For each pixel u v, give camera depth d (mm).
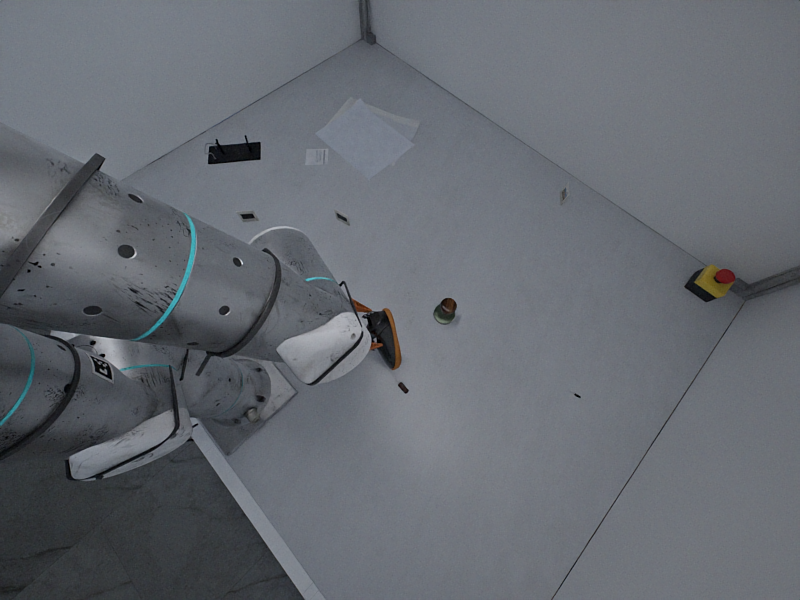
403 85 1201
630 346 847
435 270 921
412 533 690
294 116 1136
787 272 799
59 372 262
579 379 814
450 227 975
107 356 387
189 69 951
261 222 973
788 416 552
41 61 740
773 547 432
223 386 590
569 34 808
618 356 837
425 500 713
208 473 1471
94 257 173
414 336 849
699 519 538
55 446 279
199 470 1475
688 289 906
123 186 199
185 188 1015
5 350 224
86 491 1440
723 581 447
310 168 1051
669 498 613
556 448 755
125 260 184
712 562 475
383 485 722
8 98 742
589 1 739
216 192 1011
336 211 937
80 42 762
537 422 775
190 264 216
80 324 188
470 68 1065
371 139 1099
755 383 658
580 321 870
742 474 538
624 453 753
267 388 768
